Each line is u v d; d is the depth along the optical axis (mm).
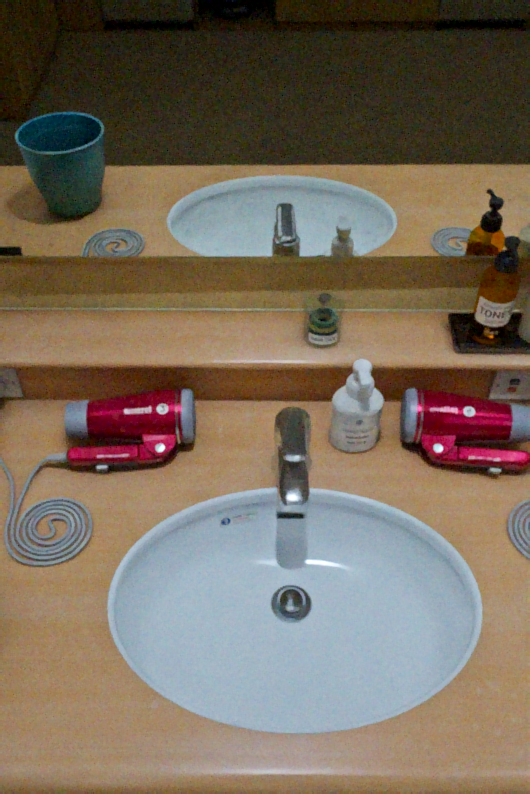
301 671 1066
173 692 1026
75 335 1214
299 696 1040
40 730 887
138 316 1247
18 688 921
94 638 966
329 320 1204
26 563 1037
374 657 1079
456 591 1073
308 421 1087
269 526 1180
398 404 1254
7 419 1228
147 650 1065
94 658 948
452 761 864
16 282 1220
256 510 1158
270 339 1208
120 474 1150
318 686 1050
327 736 883
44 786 849
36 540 1062
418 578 1133
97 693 917
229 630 1108
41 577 1027
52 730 887
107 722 893
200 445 1191
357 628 1111
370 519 1143
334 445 1182
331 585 1158
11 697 914
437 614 1099
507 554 1054
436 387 1236
